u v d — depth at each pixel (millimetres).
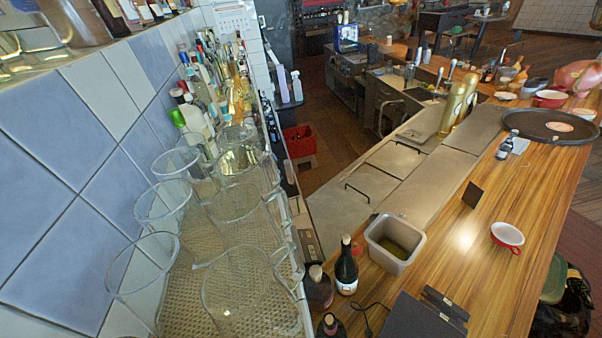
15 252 268
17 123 303
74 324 311
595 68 1518
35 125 323
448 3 7339
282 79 2276
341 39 3572
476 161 1236
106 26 573
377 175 1428
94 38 542
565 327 1117
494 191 1070
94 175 394
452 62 1534
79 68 426
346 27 3488
